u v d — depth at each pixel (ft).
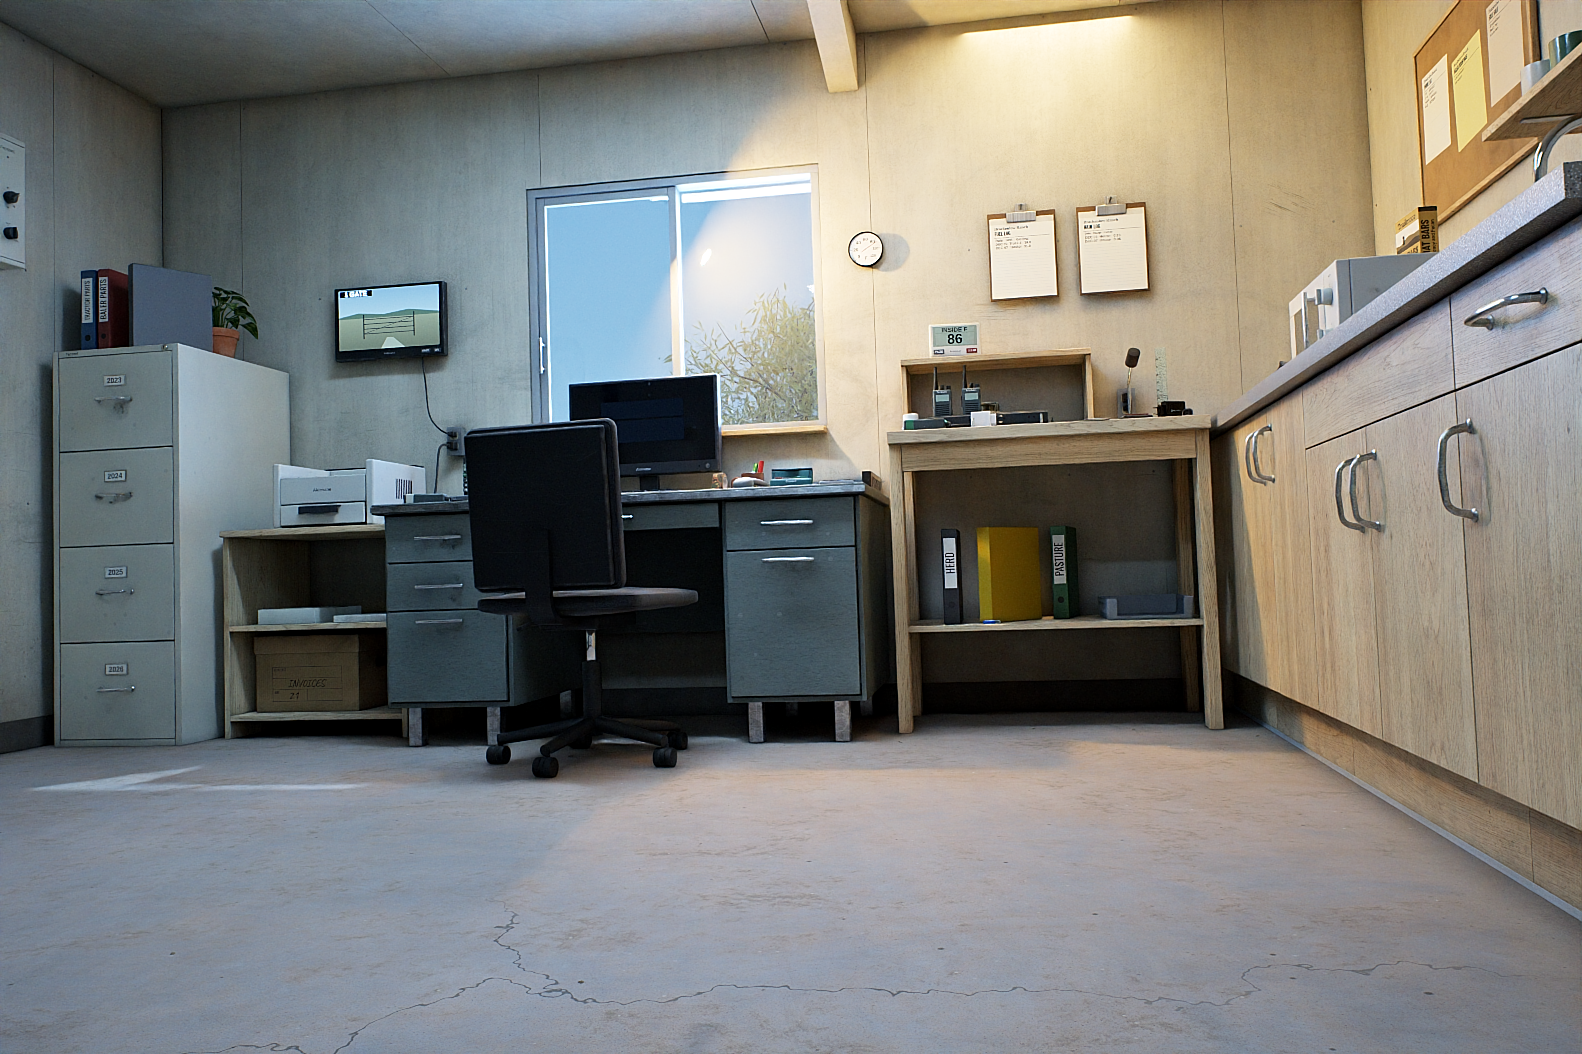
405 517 11.959
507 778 9.819
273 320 14.966
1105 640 13.138
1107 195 13.331
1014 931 5.229
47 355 13.336
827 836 7.246
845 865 6.512
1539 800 4.985
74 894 6.451
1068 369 13.323
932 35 13.731
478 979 4.834
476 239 14.559
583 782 9.496
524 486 9.903
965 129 13.624
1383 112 12.386
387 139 14.810
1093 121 13.389
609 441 9.759
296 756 11.557
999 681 13.309
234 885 6.530
